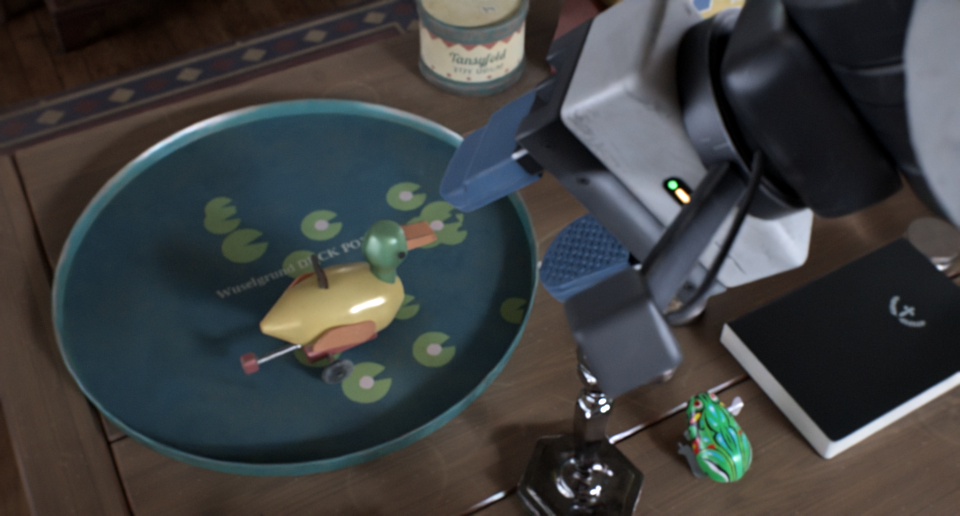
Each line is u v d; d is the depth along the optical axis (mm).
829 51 271
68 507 791
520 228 993
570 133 326
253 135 1071
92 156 1050
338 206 1006
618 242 390
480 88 1119
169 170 1033
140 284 934
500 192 369
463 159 390
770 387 867
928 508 810
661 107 307
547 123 326
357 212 1001
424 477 816
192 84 2298
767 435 850
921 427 860
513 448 836
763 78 286
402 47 1184
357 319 833
